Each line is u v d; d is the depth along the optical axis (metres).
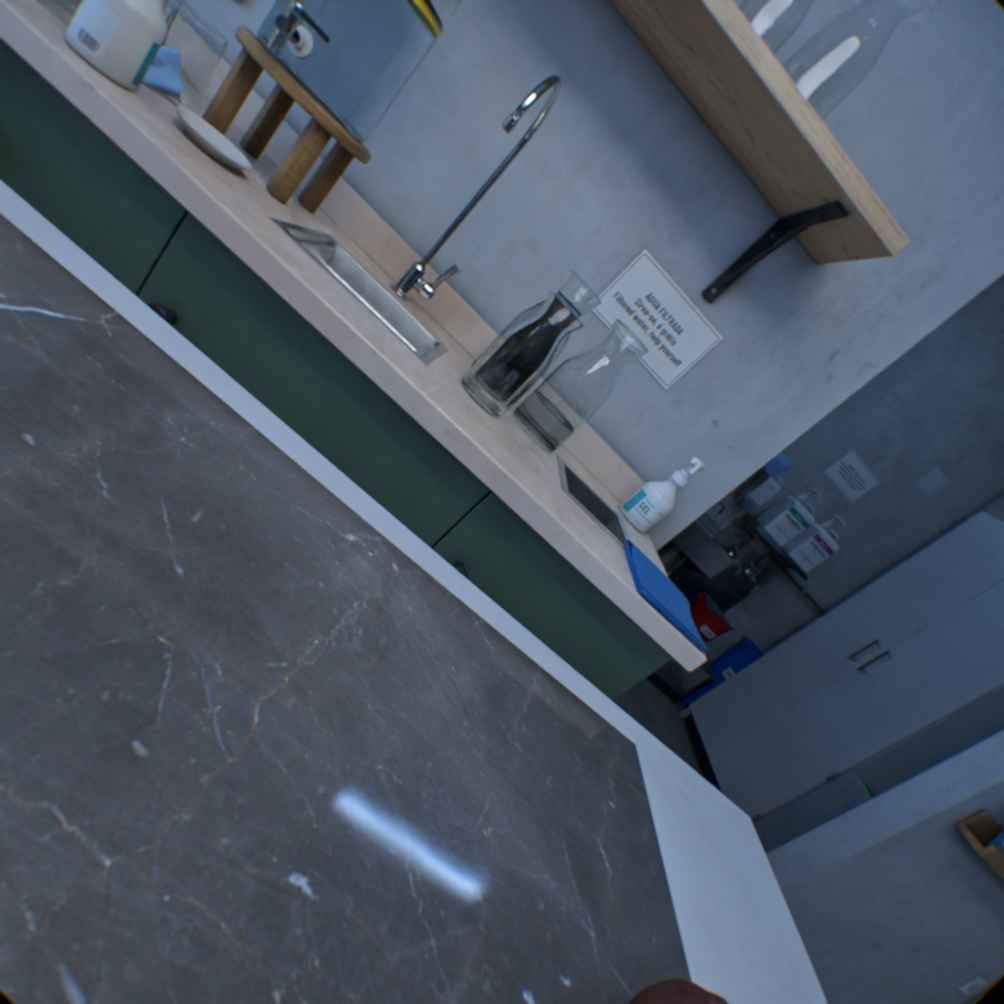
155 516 0.319
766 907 0.541
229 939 0.204
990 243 0.836
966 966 1.507
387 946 0.244
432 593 0.491
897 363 2.858
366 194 0.877
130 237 0.547
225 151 0.634
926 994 1.568
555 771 0.436
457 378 0.730
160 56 0.600
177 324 0.577
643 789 0.521
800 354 0.919
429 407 0.563
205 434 0.409
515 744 0.423
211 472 0.384
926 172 0.808
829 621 2.800
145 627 0.266
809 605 3.443
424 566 0.520
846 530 3.233
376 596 0.426
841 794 1.608
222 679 0.278
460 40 0.790
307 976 0.214
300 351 0.578
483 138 0.835
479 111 0.822
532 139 0.831
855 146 0.803
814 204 0.733
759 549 3.323
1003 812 1.270
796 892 1.426
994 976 1.533
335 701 0.322
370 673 0.361
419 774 0.330
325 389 0.592
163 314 0.545
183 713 0.251
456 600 0.514
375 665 0.370
